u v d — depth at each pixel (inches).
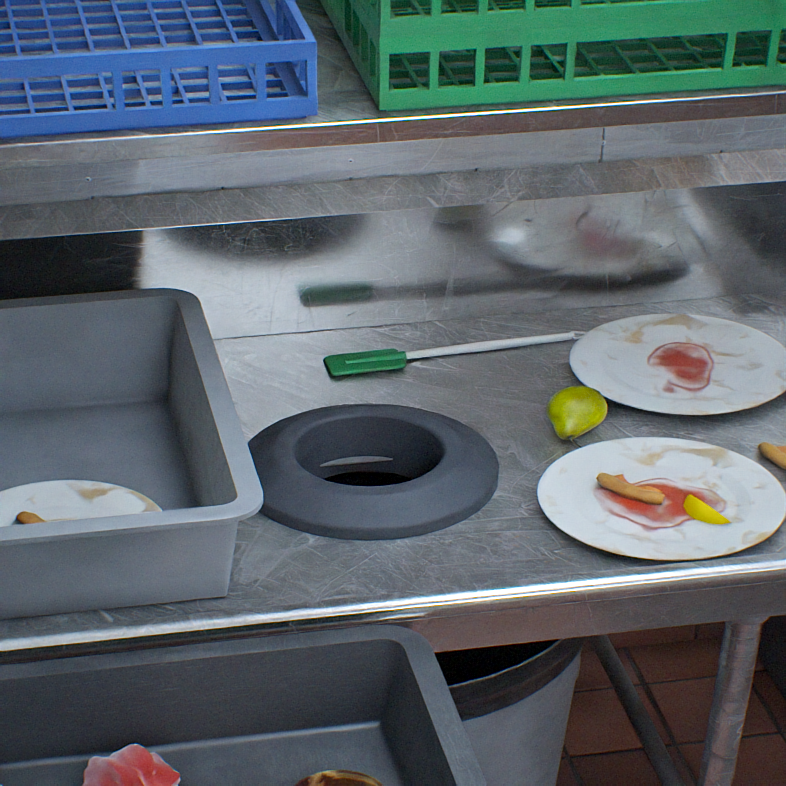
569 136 108.83
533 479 100.92
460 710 99.19
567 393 103.52
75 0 90.53
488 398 107.08
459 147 108.07
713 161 111.09
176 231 106.60
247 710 84.07
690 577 90.51
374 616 88.43
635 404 105.35
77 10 90.06
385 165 108.01
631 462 101.51
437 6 79.32
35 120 79.57
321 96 83.77
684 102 83.93
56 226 105.57
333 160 107.23
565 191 109.58
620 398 105.84
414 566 94.94
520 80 82.25
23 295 107.64
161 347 104.79
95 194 106.07
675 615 92.52
